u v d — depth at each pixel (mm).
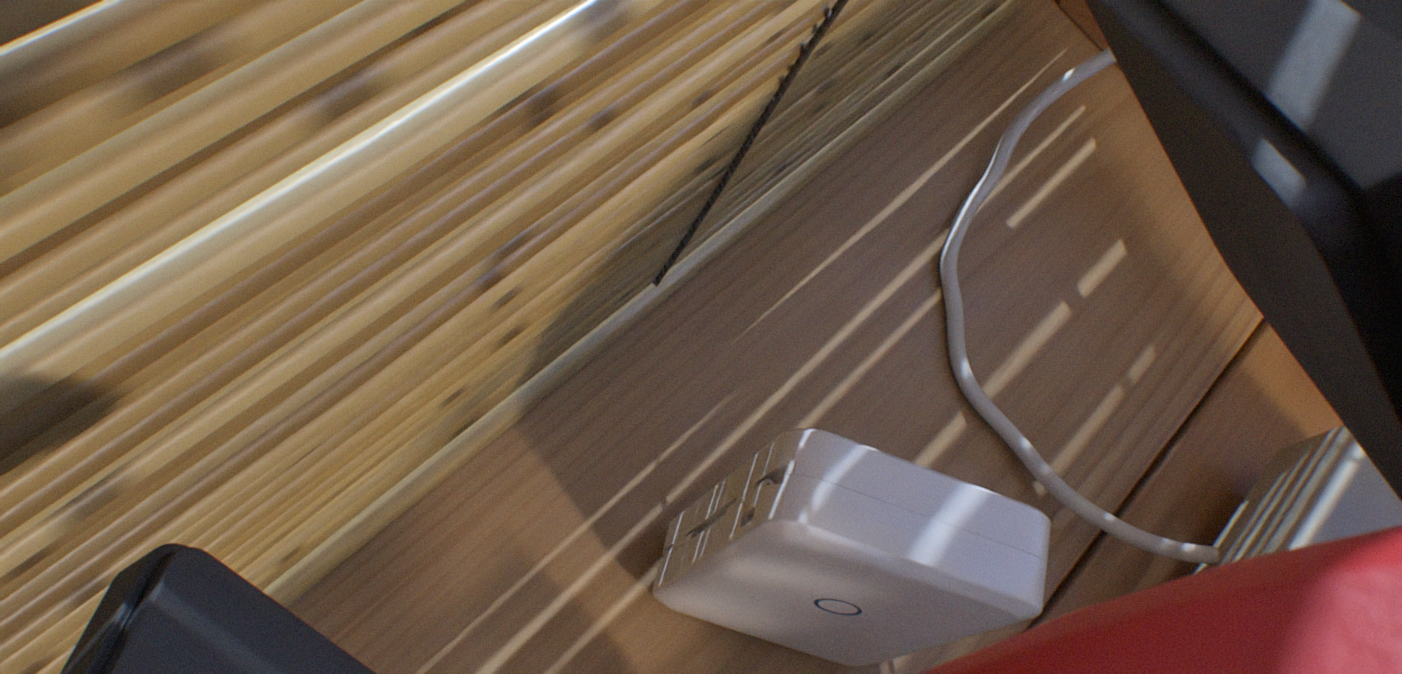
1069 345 448
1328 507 383
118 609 98
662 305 394
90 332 117
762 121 287
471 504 347
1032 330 445
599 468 365
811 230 426
